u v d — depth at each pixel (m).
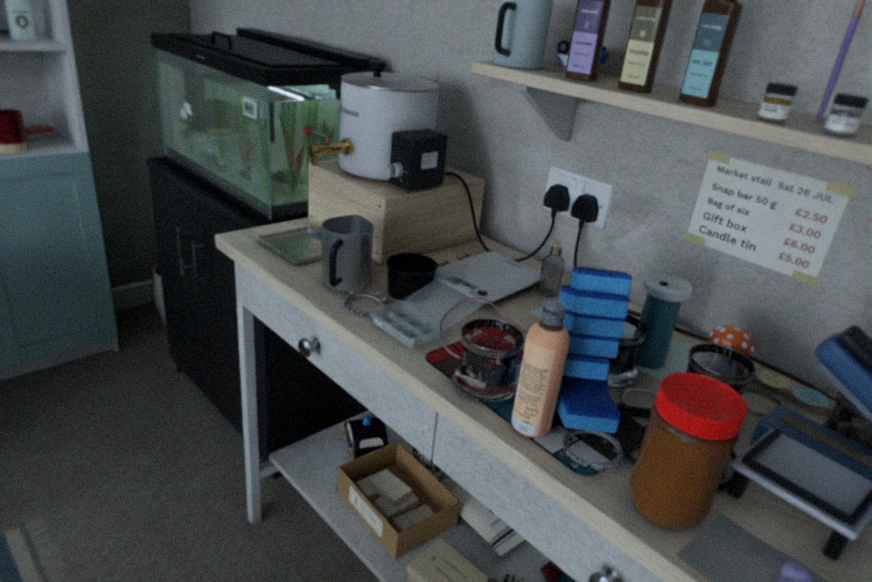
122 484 1.682
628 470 0.752
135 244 2.441
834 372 0.723
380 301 1.070
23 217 1.857
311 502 1.458
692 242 1.073
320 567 1.509
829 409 0.889
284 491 1.715
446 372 0.898
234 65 1.381
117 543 1.514
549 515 0.763
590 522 0.699
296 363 1.634
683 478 0.634
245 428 1.474
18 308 1.946
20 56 1.940
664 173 1.084
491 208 1.401
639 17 0.897
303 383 1.680
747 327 1.042
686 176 1.056
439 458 0.903
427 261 1.129
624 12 1.067
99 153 2.227
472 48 1.330
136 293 2.506
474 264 1.215
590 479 0.731
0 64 1.914
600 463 0.733
